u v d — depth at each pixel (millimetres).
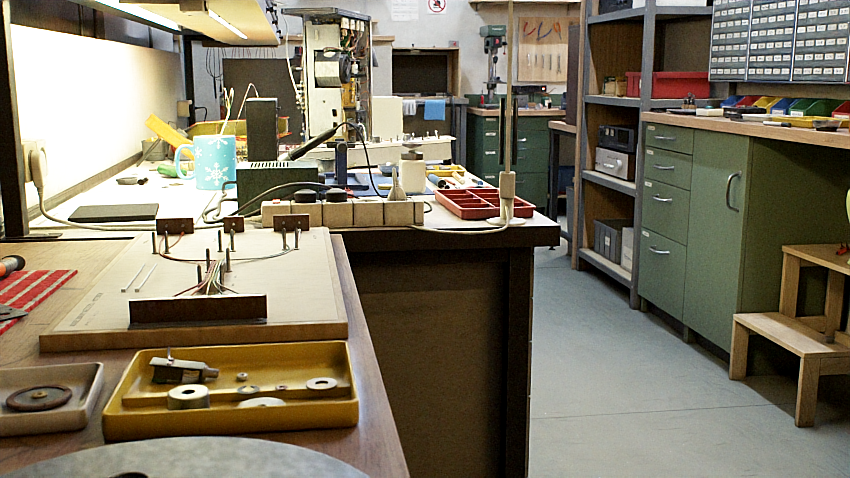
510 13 1485
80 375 729
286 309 893
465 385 1576
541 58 6650
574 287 4221
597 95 4366
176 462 539
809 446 2424
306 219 1335
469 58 6591
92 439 619
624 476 2245
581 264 4599
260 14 1773
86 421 636
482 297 1548
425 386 1565
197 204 1689
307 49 2534
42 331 878
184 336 827
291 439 619
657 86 3721
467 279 1537
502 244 1479
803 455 2368
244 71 3087
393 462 582
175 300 839
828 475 2250
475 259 1493
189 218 1309
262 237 1284
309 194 1449
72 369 726
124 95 2437
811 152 2850
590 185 4522
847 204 2571
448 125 6669
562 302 3946
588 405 2724
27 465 578
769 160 2834
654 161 3560
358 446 607
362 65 2769
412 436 1581
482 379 1579
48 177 1673
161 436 617
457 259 1488
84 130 1967
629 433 2513
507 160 1483
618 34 4385
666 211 3458
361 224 1462
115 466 533
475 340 1562
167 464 536
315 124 2573
